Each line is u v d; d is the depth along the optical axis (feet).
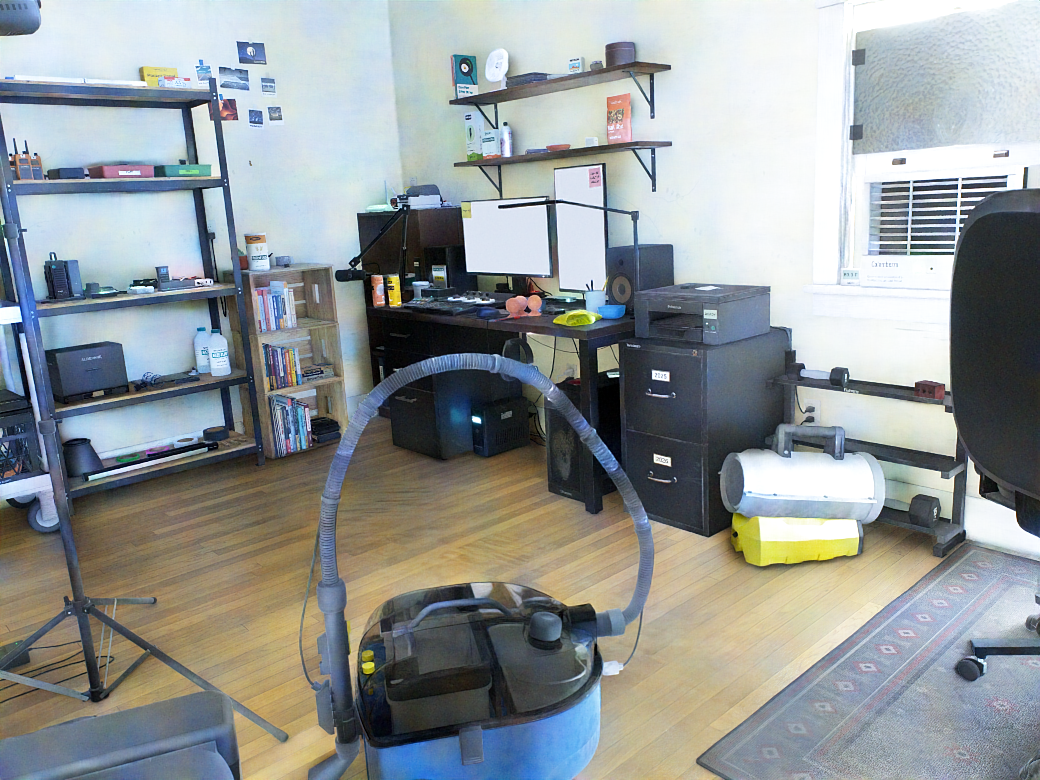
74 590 6.714
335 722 5.493
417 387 13.057
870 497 8.671
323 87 14.668
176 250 13.307
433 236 14.206
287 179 14.429
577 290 11.810
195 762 3.429
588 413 10.253
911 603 7.861
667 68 10.958
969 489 9.174
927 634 7.309
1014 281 5.379
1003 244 5.397
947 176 8.585
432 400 12.816
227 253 13.875
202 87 13.264
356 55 15.024
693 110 10.882
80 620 6.772
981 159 8.615
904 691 6.512
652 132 11.432
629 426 10.250
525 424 13.614
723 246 10.932
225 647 7.793
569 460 10.880
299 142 14.493
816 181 9.747
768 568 8.792
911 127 8.996
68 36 11.911
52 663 7.657
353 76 15.036
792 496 8.513
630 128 11.173
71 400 11.553
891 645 7.167
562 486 11.087
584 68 11.589
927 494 9.475
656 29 11.070
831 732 6.072
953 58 8.564
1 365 11.862
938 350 9.139
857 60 9.284
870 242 9.348
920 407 9.405
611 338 10.334
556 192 11.804
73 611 6.721
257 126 13.948
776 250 10.372
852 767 5.697
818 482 8.625
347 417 14.601
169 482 12.839
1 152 10.491
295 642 7.815
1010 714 6.163
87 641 6.821
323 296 14.323
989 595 7.929
